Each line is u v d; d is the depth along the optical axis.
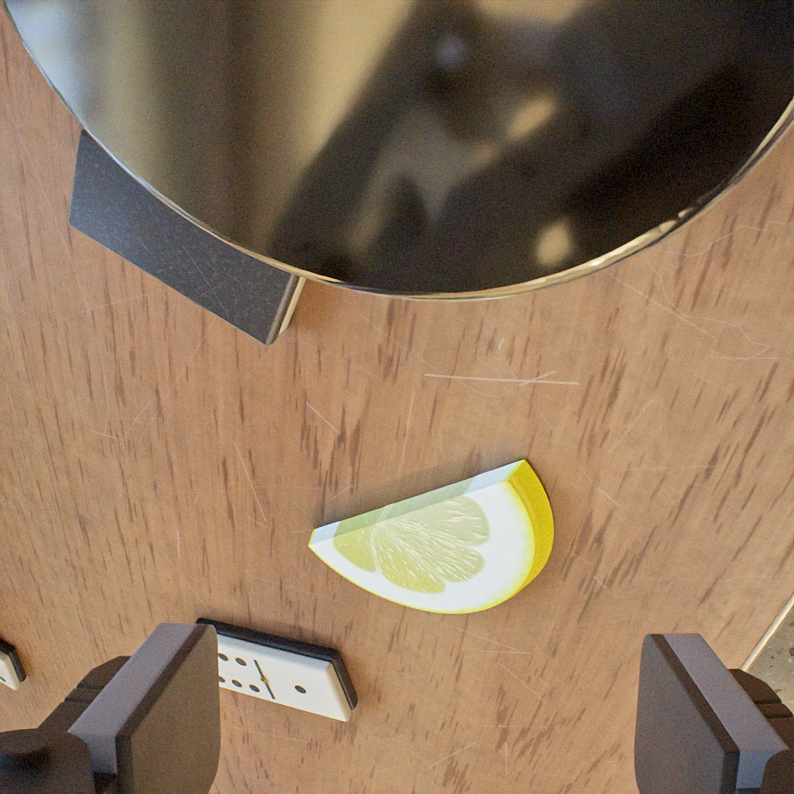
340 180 0.072
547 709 0.226
